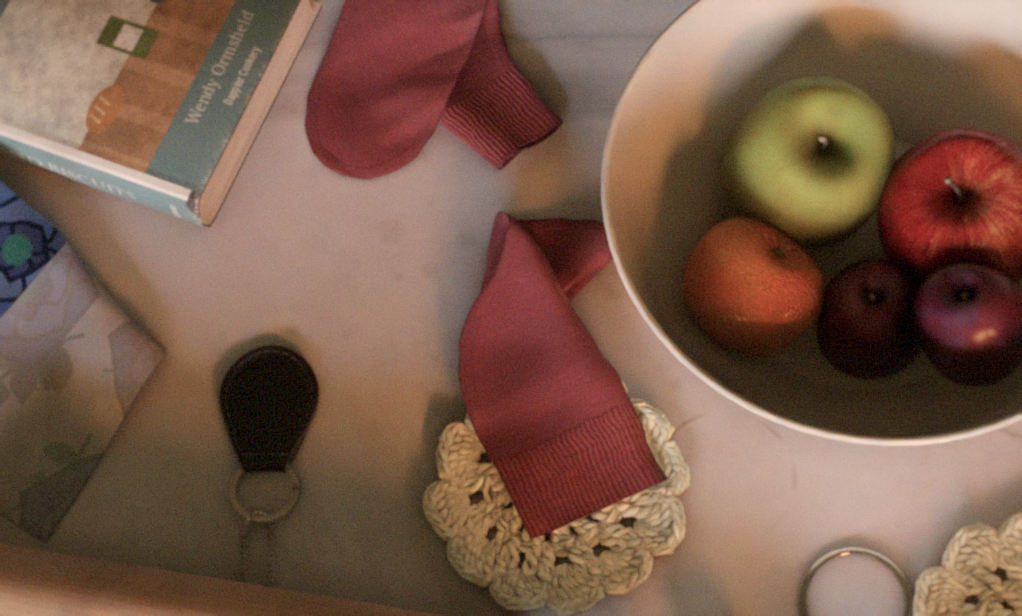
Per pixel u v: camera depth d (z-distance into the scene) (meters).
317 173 1.005
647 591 0.917
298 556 0.932
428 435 0.951
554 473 0.931
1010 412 0.850
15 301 0.976
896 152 0.980
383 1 1.023
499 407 0.942
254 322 0.977
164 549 0.937
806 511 0.927
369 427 0.954
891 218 0.906
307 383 0.958
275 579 0.929
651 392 0.953
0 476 0.953
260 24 0.999
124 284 0.988
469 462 0.938
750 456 0.938
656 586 0.918
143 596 0.873
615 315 0.968
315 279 0.983
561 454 0.934
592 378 0.936
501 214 0.967
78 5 1.009
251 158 1.010
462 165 1.002
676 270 0.939
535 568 0.917
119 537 0.940
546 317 0.944
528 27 1.029
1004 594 0.902
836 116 0.914
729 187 0.938
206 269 0.988
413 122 1.004
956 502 0.925
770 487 0.932
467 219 0.991
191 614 0.868
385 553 0.930
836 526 0.924
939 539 0.919
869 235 0.966
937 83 0.966
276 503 0.942
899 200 0.901
